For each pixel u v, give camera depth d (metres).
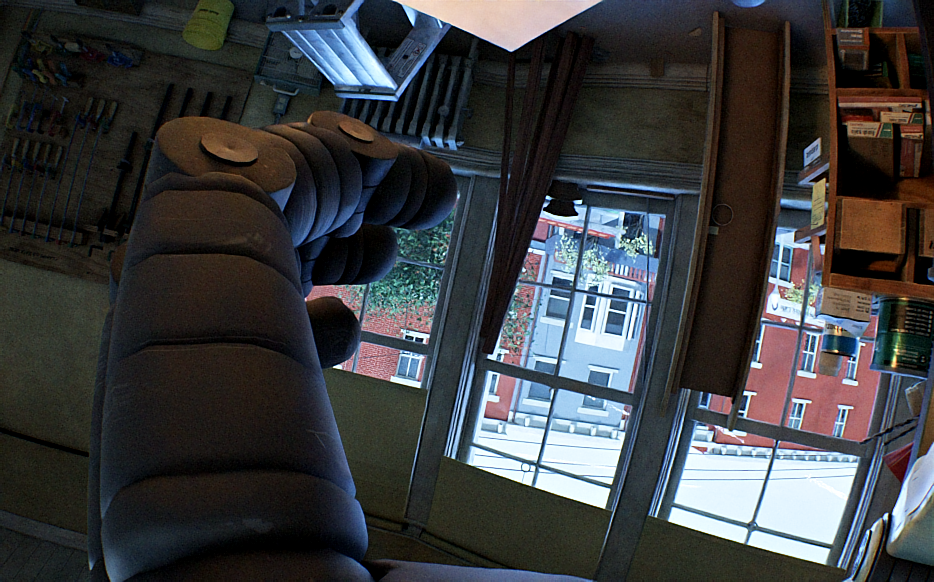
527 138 2.117
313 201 0.068
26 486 1.951
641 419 1.927
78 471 2.087
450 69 2.312
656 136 2.068
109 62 2.000
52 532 1.981
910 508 0.317
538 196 2.195
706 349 1.786
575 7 0.632
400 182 0.090
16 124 1.789
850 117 0.937
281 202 0.058
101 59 1.971
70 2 1.922
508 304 2.317
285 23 0.966
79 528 2.071
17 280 1.950
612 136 2.170
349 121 0.089
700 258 1.701
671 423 1.858
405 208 0.095
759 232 1.662
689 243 1.930
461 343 2.377
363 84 1.313
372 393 2.385
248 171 0.055
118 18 2.061
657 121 2.073
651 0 1.632
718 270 1.742
